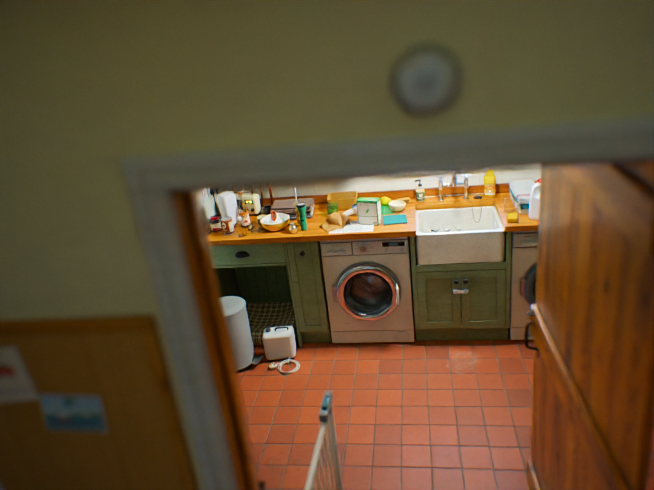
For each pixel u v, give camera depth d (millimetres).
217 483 1415
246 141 1056
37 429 1404
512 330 3921
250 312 4525
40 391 1353
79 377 1322
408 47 955
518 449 3071
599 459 1651
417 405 3459
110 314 1259
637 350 1373
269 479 3058
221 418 1345
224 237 3873
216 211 4334
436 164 1015
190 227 1200
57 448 1423
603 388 1630
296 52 980
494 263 3684
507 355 3821
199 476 1431
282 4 951
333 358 3992
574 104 961
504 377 3619
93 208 1154
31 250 1213
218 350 1329
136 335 1254
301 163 1048
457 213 4020
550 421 2278
